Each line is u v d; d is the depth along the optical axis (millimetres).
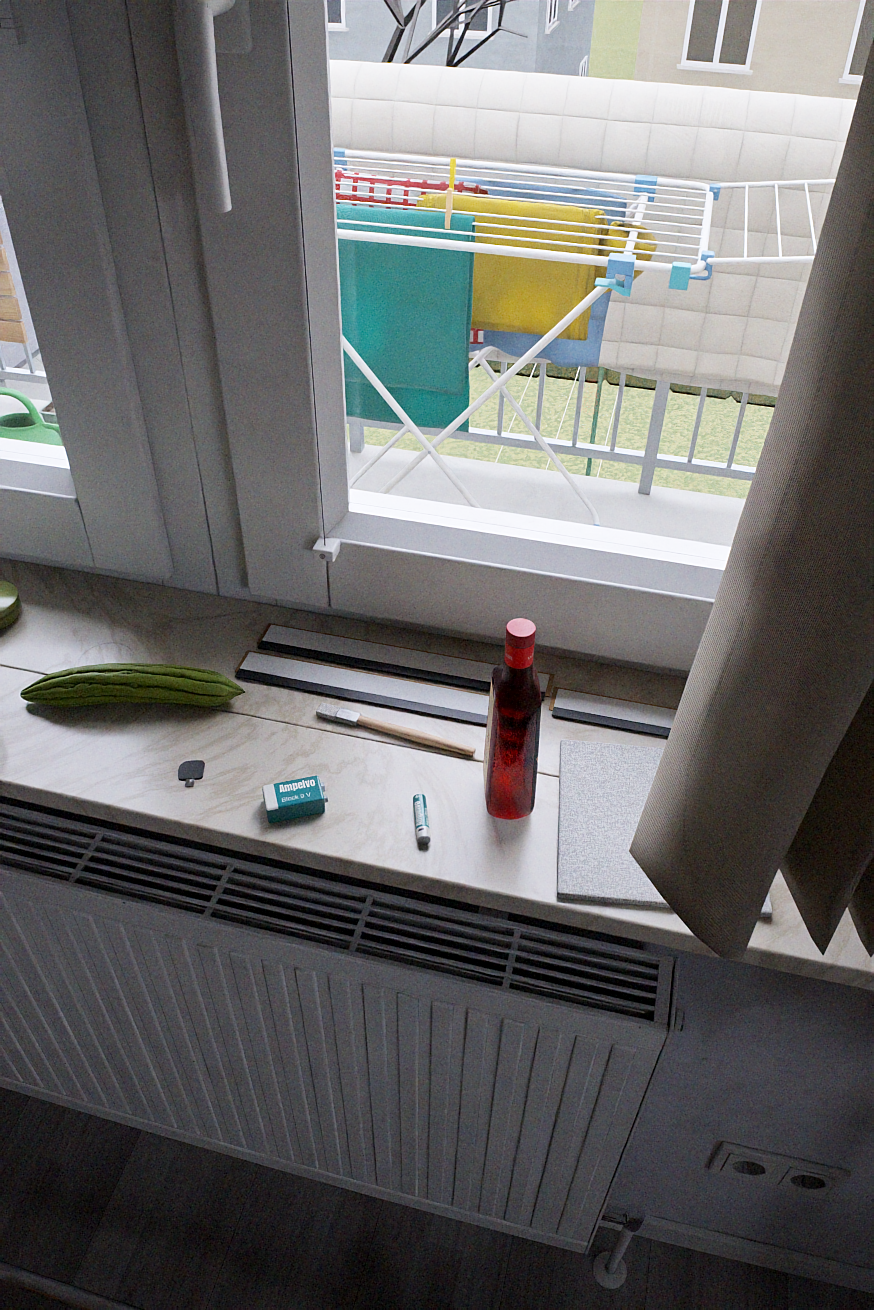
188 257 749
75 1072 1249
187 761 806
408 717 851
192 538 937
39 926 990
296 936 898
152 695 833
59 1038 1186
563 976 858
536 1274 1330
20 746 819
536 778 741
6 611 921
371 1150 1164
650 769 799
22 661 898
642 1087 898
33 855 1031
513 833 758
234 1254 1343
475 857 740
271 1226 1372
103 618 946
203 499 904
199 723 842
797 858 619
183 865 942
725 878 564
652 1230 1341
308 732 836
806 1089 1023
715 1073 1047
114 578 994
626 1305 1301
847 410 385
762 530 458
